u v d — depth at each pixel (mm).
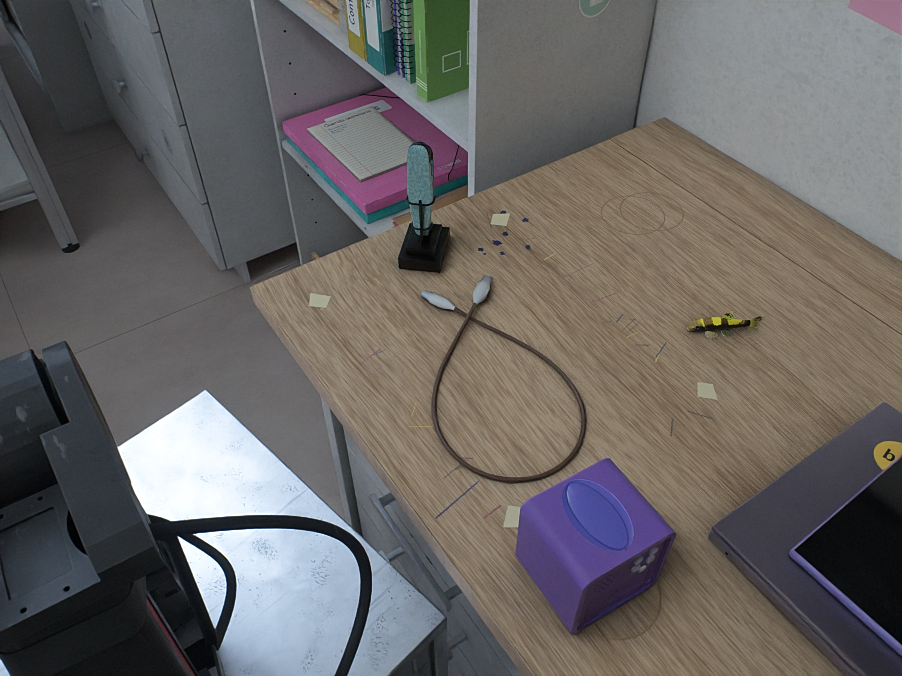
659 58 1005
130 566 300
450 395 703
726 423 679
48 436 312
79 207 2129
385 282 809
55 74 2262
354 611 651
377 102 1599
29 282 1917
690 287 801
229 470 749
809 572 555
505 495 630
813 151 870
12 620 284
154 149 1917
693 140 993
